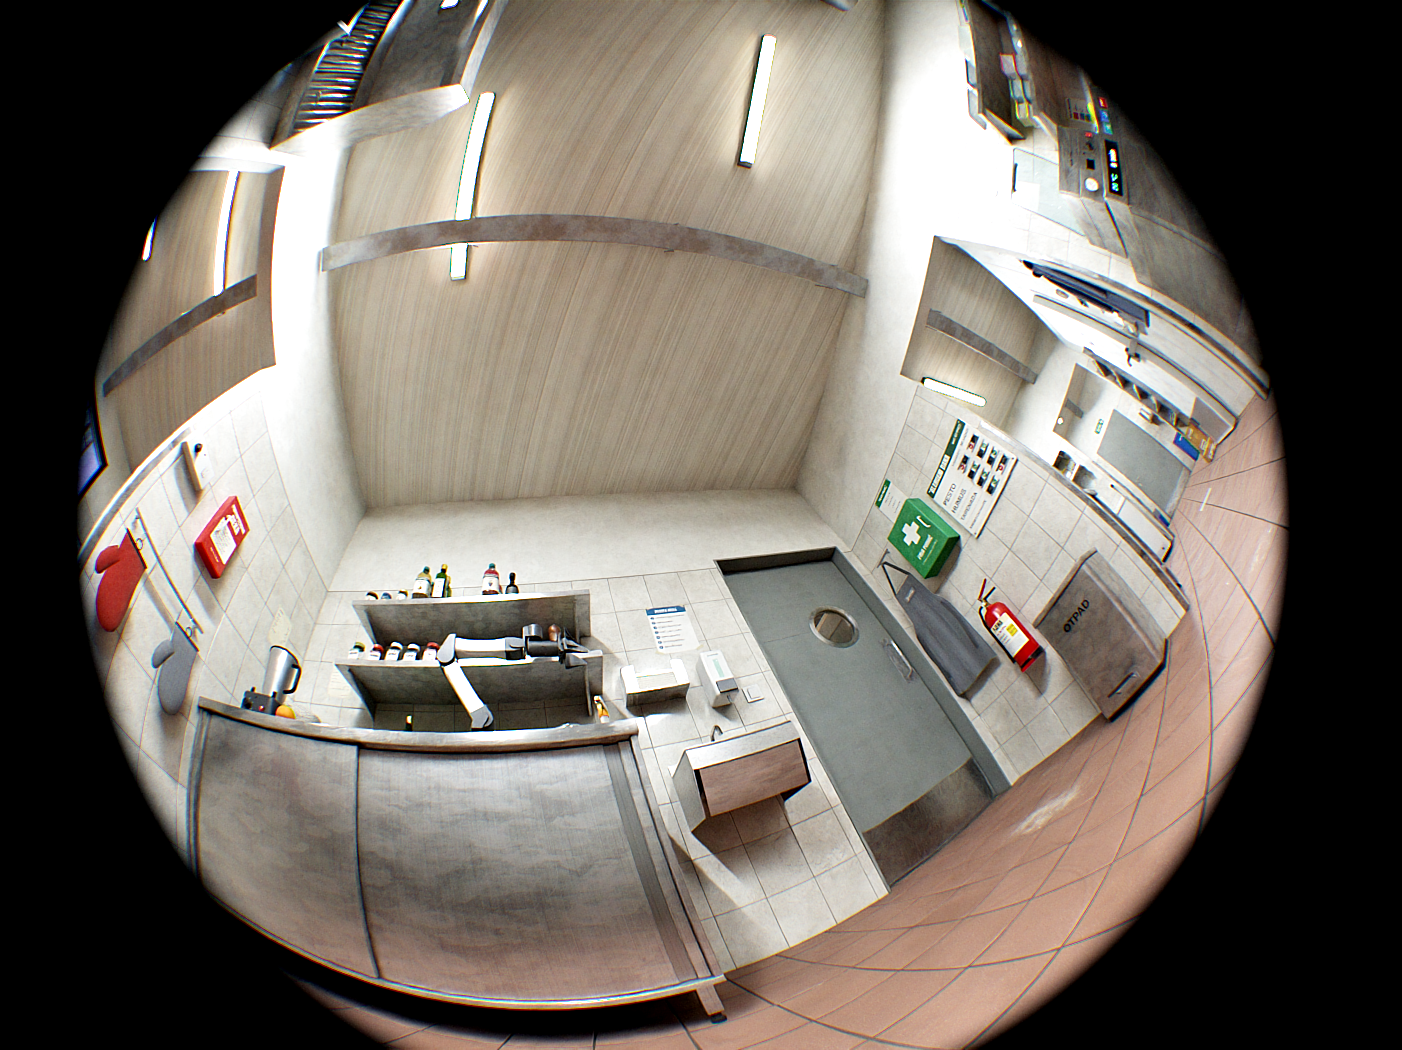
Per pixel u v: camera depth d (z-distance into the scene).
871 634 2.225
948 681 1.799
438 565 2.005
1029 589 1.395
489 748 0.783
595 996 0.322
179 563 0.444
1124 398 3.358
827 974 0.401
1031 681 1.312
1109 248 0.521
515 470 2.548
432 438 2.205
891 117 1.397
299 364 1.217
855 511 2.692
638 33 0.903
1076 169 0.342
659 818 0.726
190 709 0.336
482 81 0.899
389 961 0.213
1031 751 1.201
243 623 0.799
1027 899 0.233
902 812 1.261
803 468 3.266
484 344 1.994
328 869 0.333
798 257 2.009
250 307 1.062
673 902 0.564
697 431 2.807
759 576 2.547
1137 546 0.802
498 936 0.403
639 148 1.517
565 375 2.284
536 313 1.994
